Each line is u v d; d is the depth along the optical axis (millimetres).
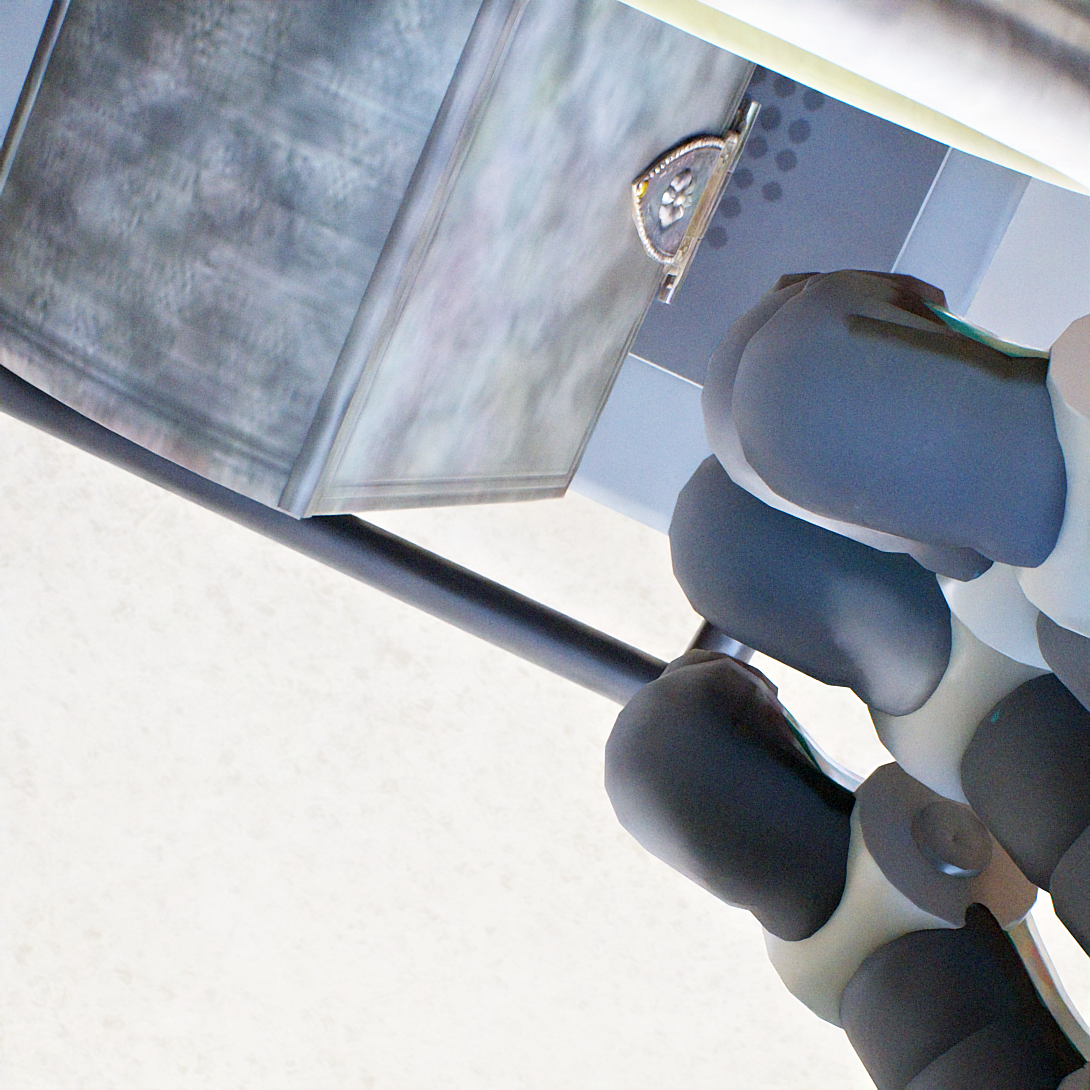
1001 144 226
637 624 598
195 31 285
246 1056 643
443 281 295
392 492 312
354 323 286
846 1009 117
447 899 622
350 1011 634
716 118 345
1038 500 84
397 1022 632
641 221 337
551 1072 625
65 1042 653
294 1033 638
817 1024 607
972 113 167
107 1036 650
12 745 640
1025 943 116
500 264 307
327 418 289
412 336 295
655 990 615
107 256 293
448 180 283
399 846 622
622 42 306
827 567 109
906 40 158
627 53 309
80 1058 653
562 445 355
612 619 599
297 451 291
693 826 116
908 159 405
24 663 635
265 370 289
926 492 85
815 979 119
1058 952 590
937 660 109
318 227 284
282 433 290
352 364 288
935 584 109
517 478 346
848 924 116
